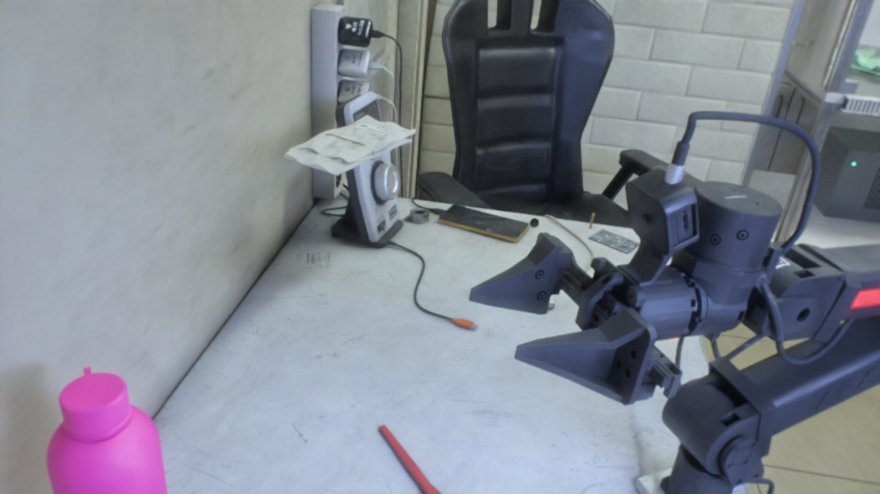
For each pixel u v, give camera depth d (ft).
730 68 6.800
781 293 1.770
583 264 3.722
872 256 2.011
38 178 1.722
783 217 7.703
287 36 3.298
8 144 1.605
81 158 1.879
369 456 2.400
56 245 1.827
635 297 1.586
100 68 1.906
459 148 5.589
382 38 6.223
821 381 2.081
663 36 6.753
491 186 6.079
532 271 1.728
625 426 2.636
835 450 6.231
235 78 2.785
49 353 1.862
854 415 6.679
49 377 1.876
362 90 3.796
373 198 3.620
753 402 2.014
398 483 2.306
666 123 7.136
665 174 1.566
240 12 2.744
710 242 1.656
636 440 2.574
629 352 1.502
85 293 1.985
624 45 6.844
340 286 3.339
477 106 5.661
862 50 8.788
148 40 2.122
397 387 2.728
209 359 2.787
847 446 6.290
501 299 1.716
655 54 6.840
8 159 1.612
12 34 1.569
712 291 1.693
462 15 5.228
